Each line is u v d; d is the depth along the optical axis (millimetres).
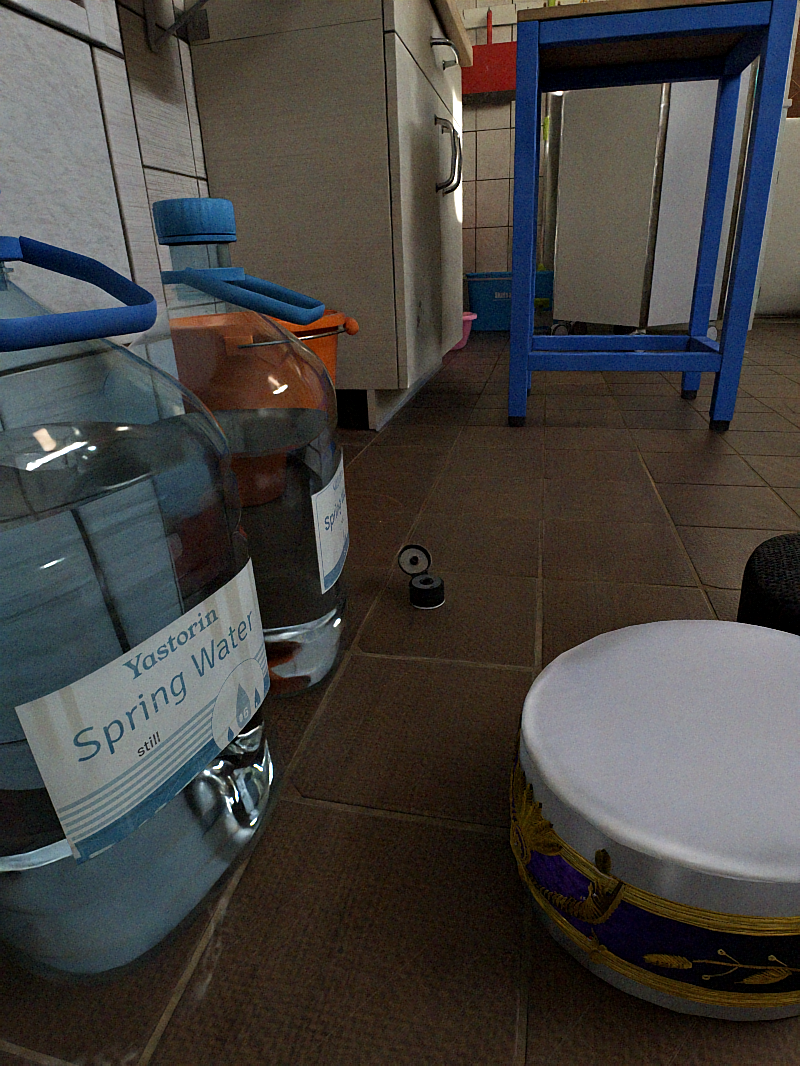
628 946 242
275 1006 259
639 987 251
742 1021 245
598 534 698
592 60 1084
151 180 905
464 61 1506
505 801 357
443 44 1158
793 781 240
